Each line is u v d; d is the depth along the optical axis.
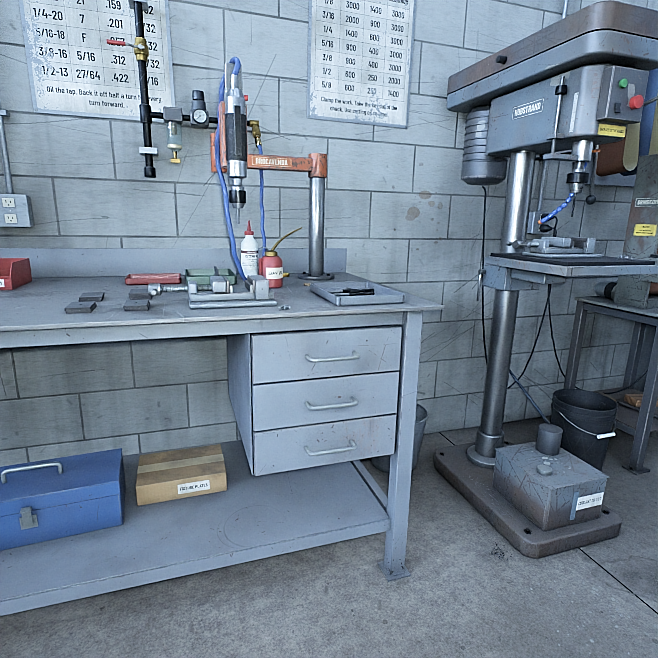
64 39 1.474
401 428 1.281
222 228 1.778
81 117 1.542
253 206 1.796
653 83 2.083
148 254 1.617
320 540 1.310
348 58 1.775
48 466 1.345
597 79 1.301
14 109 1.478
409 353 1.230
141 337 1.016
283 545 1.273
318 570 1.424
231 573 1.404
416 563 1.462
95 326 0.923
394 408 1.266
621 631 1.234
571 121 1.361
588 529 1.548
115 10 1.500
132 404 1.827
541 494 1.525
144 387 1.826
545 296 2.387
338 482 1.556
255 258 1.622
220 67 1.642
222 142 1.092
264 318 1.098
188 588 1.344
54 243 1.605
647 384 1.954
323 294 1.239
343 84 1.793
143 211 1.673
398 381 1.249
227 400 1.953
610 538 1.591
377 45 1.799
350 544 1.541
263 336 1.093
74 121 1.539
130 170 1.628
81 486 1.250
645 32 1.252
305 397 1.168
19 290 1.270
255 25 1.647
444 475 1.939
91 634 1.191
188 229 1.738
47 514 1.230
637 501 1.817
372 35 1.784
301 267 1.811
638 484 1.936
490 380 1.882
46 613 1.250
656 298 2.008
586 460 1.956
